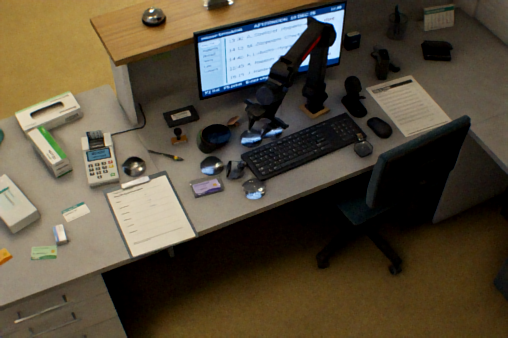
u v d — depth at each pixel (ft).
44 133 7.937
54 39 13.261
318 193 10.730
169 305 9.415
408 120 8.453
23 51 13.031
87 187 7.742
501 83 8.938
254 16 7.945
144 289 9.580
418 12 9.959
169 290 9.575
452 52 9.344
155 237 7.284
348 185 8.804
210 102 8.648
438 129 7.630
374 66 9.119
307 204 10.189
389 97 8.721
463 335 9.082
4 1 14.188
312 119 8.444
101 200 7.621
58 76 12.527
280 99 7.150
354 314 9.330
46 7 13.990
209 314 9.329
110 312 7.927
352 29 9.588
